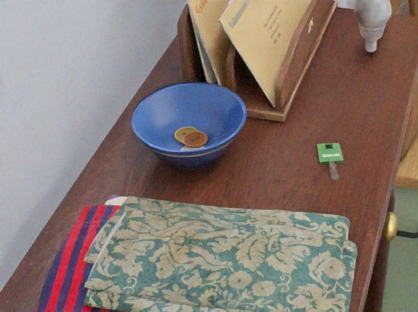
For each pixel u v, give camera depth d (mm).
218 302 615
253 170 779
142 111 788
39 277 666
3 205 689
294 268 643
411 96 881
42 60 724
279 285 628
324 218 707
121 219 703
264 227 686
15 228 715
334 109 858
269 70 851
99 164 786
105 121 877
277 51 877
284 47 892
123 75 907
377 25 908
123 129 832
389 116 848
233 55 820
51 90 748
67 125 790
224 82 861
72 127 801
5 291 653
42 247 695
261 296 619
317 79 904
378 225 718
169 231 678
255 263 646
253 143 813
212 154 749
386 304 1511
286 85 839
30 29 695
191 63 847
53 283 642
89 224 702
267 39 865
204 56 848
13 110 686
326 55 944
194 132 803
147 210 722
